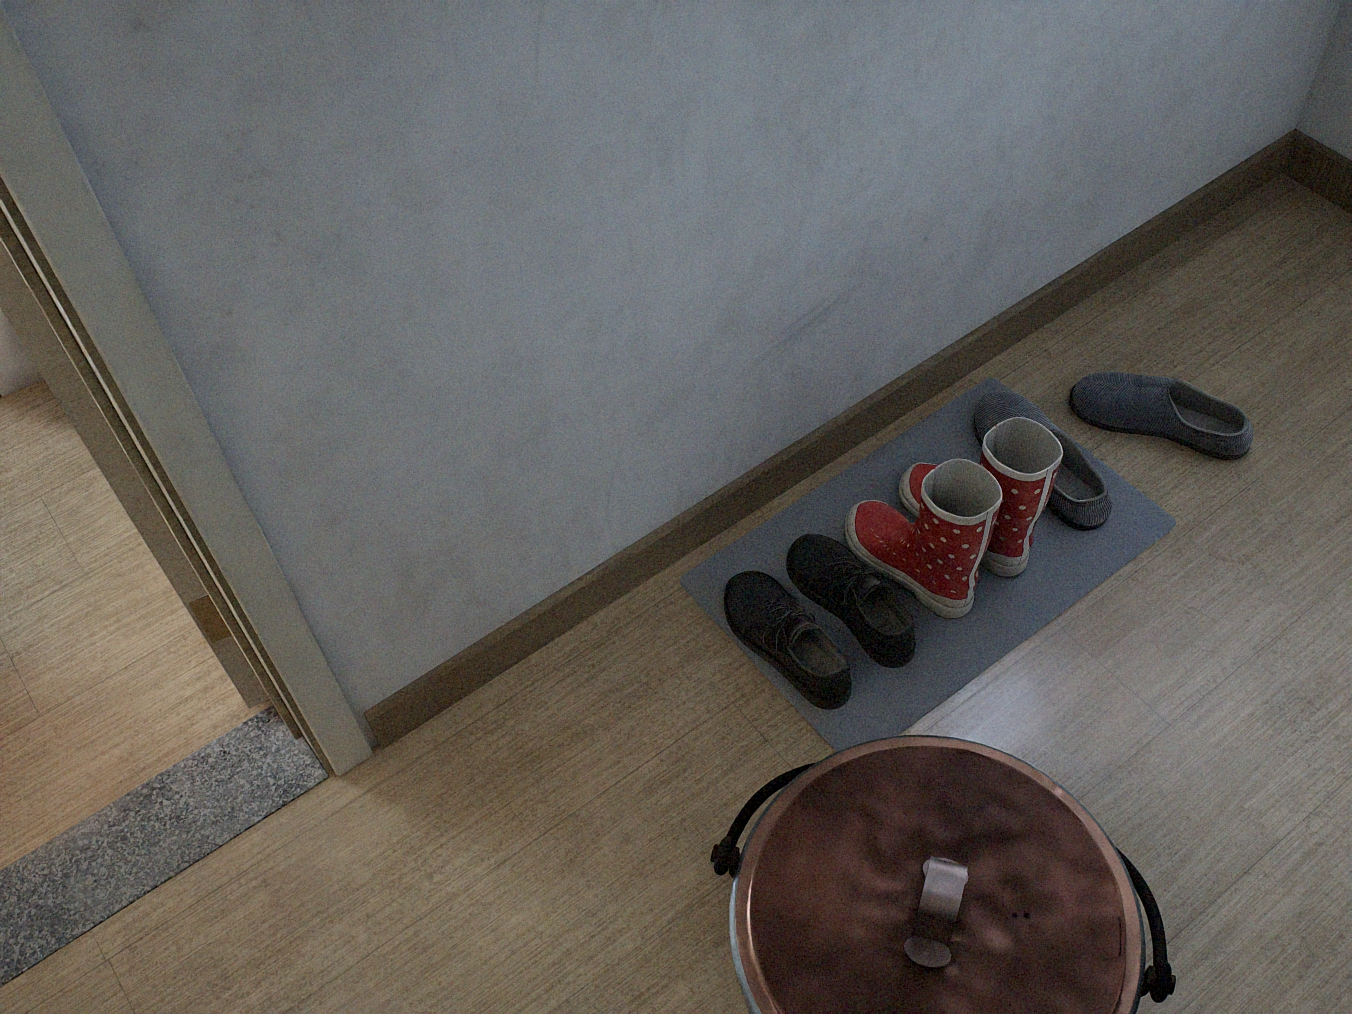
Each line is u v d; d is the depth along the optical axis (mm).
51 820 1734
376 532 1505
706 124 1414
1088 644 1818
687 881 1642
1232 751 1710
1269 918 1575
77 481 2090
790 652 1746
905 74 1568
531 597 1785
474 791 1731
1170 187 2183
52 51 948
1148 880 1612
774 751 1744
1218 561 1890
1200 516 1939
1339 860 1614
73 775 1773
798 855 1357
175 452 1237
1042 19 1666
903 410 2074
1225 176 2269
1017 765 1414
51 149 981
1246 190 2348
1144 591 1866
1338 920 1569
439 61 1158
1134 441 2031
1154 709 1753
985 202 1858
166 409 1199
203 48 1017
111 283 1083
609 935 1605
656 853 1666
